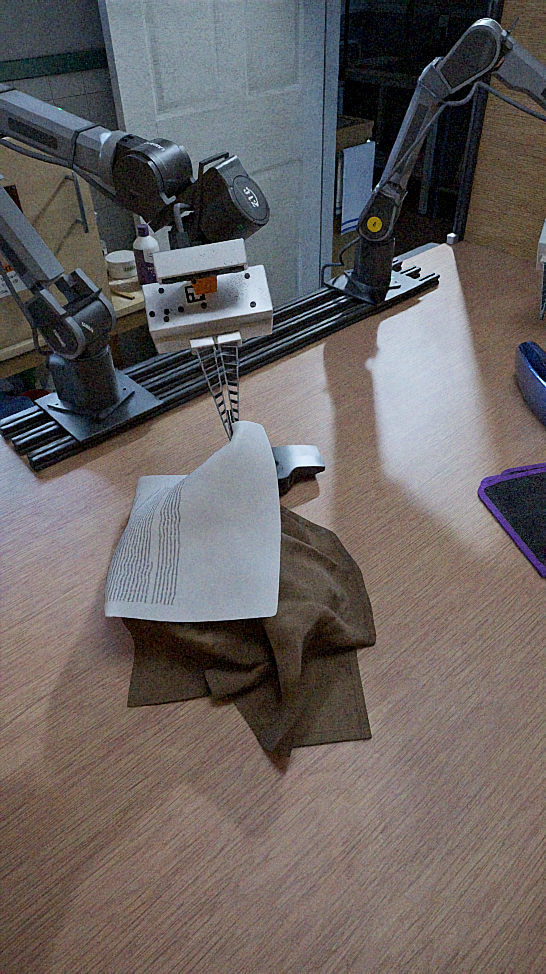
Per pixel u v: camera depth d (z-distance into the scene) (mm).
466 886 479
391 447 884
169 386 1003
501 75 951
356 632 641
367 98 4764
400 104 4590
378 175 4942
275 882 483
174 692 602
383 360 1063
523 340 1104
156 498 682
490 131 1303
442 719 579
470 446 883
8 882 487
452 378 1016
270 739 556
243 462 642
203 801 529
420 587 695
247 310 665
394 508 791
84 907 474
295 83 2248
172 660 627
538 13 1146
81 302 829
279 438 905
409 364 1052
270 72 2143
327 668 620
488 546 739
